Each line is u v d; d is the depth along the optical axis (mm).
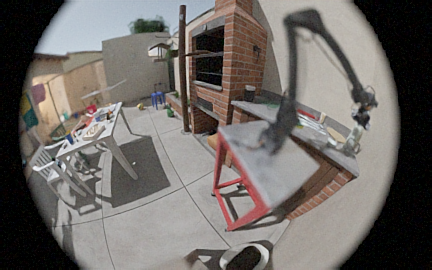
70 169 482
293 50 238
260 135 441
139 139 1771
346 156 305
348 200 174
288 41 218
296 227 482
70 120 2408
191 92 1472
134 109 3010
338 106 513
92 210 551
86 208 525
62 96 2037
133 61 2950
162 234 624
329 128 575
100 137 676
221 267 365
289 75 277
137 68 3177
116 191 881
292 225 566
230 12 546
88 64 2563
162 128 2111
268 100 1032
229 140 480
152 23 4840
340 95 471
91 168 1026
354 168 220
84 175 877
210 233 681
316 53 526
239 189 1084
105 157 1284
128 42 2460
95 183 857
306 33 504
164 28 5628
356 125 277
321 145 414
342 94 451
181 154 1539
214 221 784
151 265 335
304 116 707
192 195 1019
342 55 141
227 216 678
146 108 3048
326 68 506
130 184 1014
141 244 485
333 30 274
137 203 837
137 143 1673
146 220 707
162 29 5568
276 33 742
